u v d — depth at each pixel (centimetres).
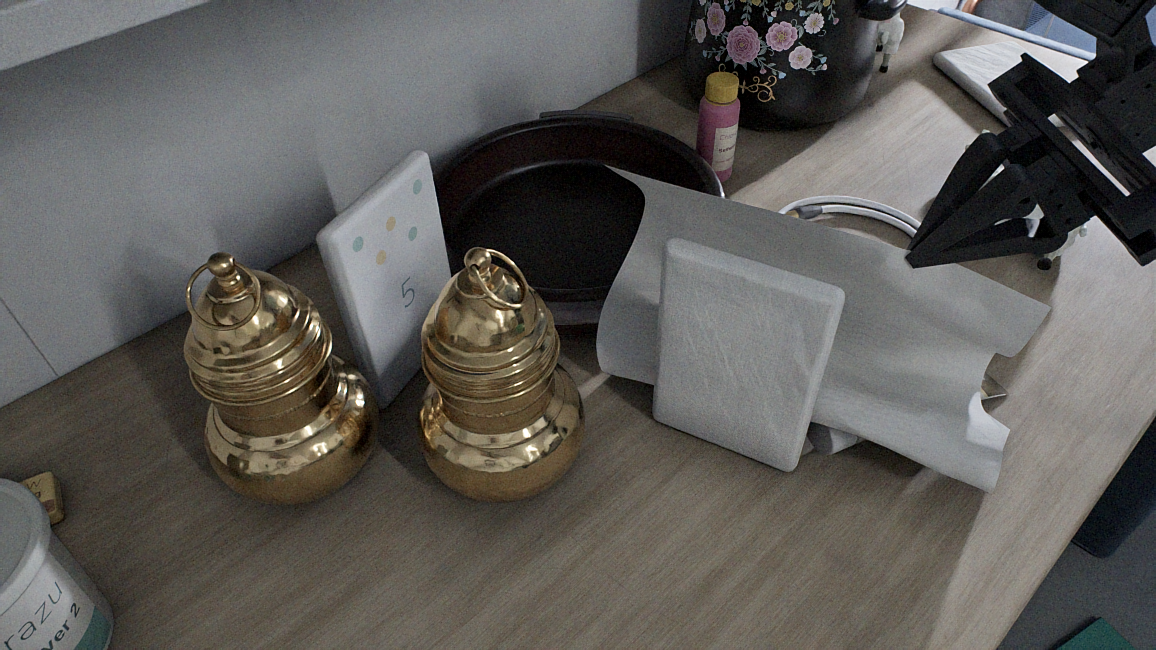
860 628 48.7
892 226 75.5
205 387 47.4
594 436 59.2
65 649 45.0
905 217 75.4
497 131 77.9
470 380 46.1
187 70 60.0
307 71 66.8
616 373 60.9
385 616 49.9
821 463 57.1
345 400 52.8
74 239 60.5
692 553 52.4
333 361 54.8
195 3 32.4
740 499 55.2
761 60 80.8
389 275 55.8
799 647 47.9
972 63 93.5
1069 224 42.8
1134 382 61.6
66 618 44.6
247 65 63.0
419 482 56.7
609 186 79.7
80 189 59.0
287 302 47.2
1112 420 59.1
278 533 54.1
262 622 49.8
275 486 50.8
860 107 90.4
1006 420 59.3
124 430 60.6
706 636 48.5
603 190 79.2
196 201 65.8
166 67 58.8
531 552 52.7
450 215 75.8
